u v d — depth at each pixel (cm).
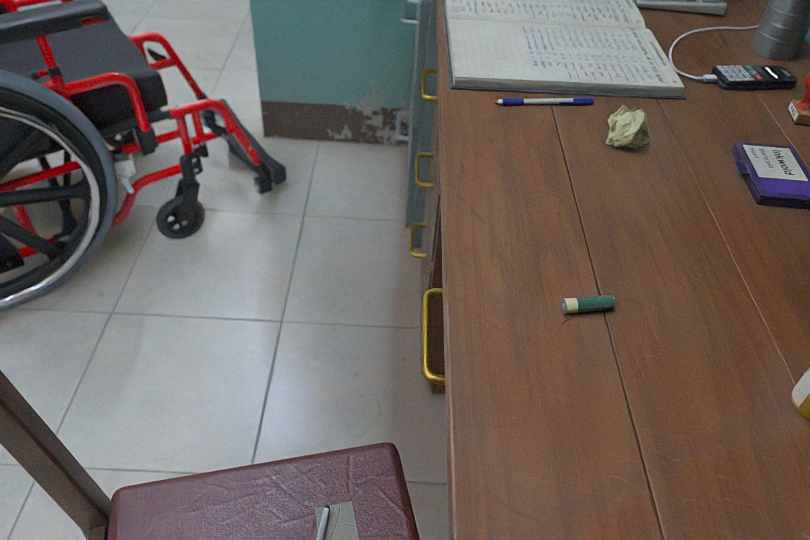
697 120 92.1
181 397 145.4
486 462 52.8
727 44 110.0
